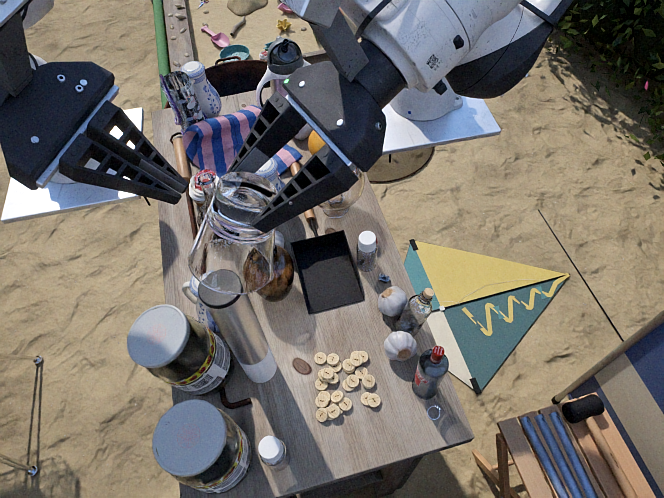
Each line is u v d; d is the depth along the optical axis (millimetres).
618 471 1165
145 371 1828
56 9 3339
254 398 725
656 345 1139
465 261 2035
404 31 354
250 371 692
